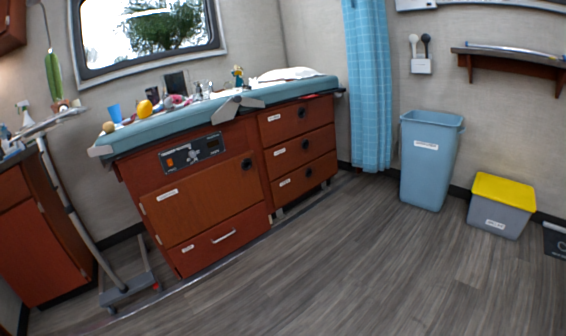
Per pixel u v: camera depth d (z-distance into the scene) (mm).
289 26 1707
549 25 436
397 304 724
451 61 994
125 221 1296
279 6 1688
